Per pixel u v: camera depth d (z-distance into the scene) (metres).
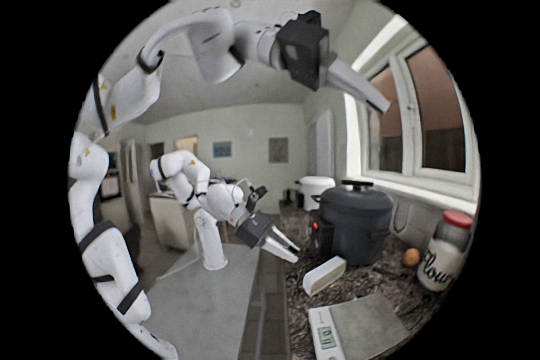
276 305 0.931
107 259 0.088
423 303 0.122
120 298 0.072
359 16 0.383
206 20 0.083
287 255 0.322
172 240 1.443
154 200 1.356
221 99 2.276
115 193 1.541
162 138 2.784
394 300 0.191
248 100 2.453
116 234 0.131
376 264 0.354
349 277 0.330
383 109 0.135
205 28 0.094
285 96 2.319
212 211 0.419
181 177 0.526
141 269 0.969
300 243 0.557
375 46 0.457
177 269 0.487
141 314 0.087
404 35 0.239
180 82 1.419
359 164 1.063
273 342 0.568
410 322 0.100
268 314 0.834
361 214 0.335
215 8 0.077
